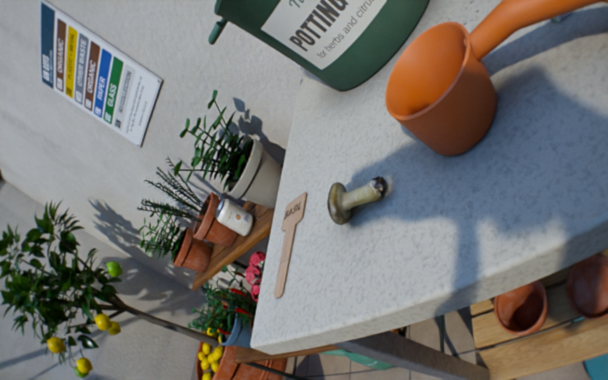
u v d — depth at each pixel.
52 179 1.264
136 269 1.765
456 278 0.165
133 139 0.961
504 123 0.174
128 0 0.616
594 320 0.447
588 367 0.524
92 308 1.157
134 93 0.816
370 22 0.305
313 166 0.399
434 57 0.212
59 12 0.632
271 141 0.894
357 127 0.342
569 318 0.496
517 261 0.137
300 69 0.712
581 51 0.135
